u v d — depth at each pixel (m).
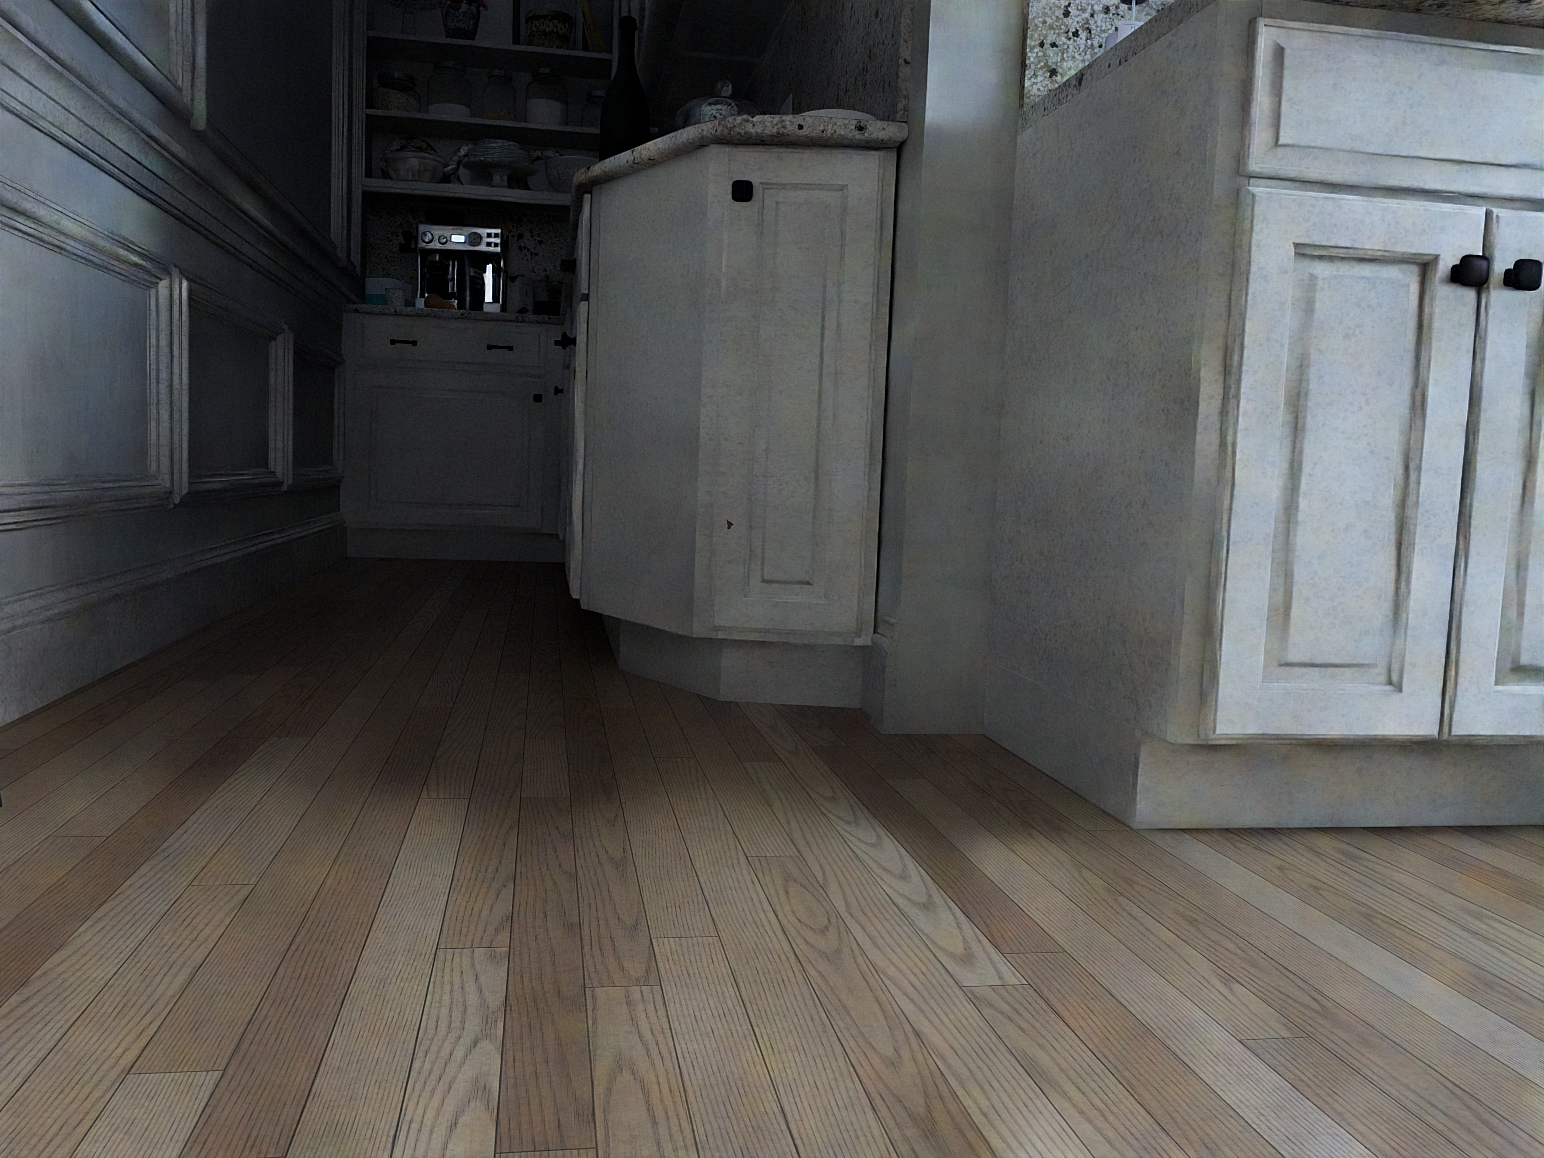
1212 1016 0.929
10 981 0.905
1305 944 1.084
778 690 2.095
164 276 2.340
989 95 1.825
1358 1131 0.771
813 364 1.949
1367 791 1.469
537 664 2.398
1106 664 1.504
